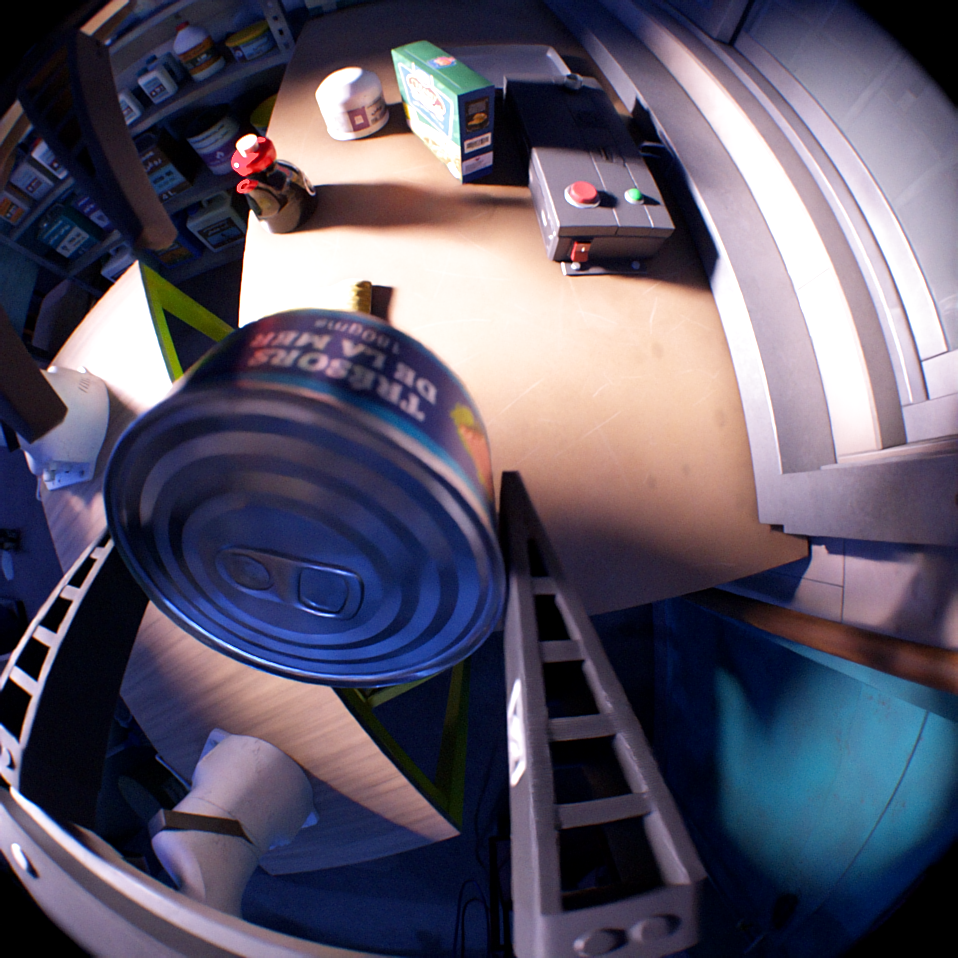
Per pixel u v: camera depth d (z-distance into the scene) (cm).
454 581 7.9
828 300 26.9
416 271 37.2
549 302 36.7
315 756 42.6
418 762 125.8
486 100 26.6
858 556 27.3
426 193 37.8
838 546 30.5
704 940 34.9
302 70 40.4
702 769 85.9
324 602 8.3
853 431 27.3
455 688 88.0
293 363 6.1
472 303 36.9
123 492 6.4
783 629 29.4
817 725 44.3
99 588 6.4
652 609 127.2
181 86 50.3
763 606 33.8
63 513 45.4
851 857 17.9
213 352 7.0
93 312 47.3
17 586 133.9
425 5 41.4
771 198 29.4
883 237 21.6
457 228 37.4
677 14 26.6
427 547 7.3
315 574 7.8
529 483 35.8
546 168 31.2
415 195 37.8
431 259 37.3
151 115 49.9
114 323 46.9
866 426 25.4
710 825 73.4
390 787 42.2
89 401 42.2
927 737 17.1
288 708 43.1
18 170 31.8
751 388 33.2
